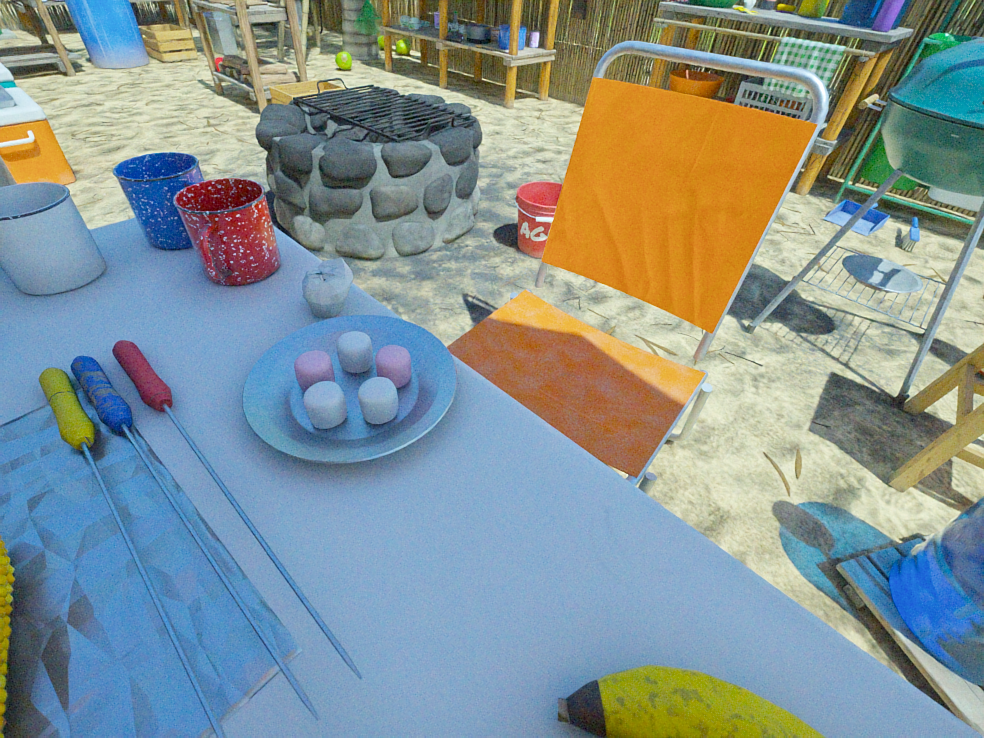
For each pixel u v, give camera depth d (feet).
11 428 1.161
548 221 6.087
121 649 0.822
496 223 7.291
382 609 0.895
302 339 1.386
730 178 3.005
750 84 8.714
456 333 5.302
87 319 1.488
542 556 0.987
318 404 1.135
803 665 0.855
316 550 0.973
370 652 0.840
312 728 0.755
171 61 14.564
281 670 0.774
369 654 0.838
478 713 0.781
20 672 0.788
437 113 7.018
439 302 5.731
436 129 7.259
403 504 1.061
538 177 8.861
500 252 6.678
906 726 0.791
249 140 9.655
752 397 4.771
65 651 0.815
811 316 5.874
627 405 3.225
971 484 4.078
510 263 6.480
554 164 9.391
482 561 0.973
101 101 11.236
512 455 1.175
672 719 0.688
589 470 1.152
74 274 1.574
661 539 1.027
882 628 3.172
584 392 3.329
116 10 13.014
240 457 1.133
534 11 12.576
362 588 0.921
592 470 1.153
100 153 8.789
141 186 1.639
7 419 1.182
